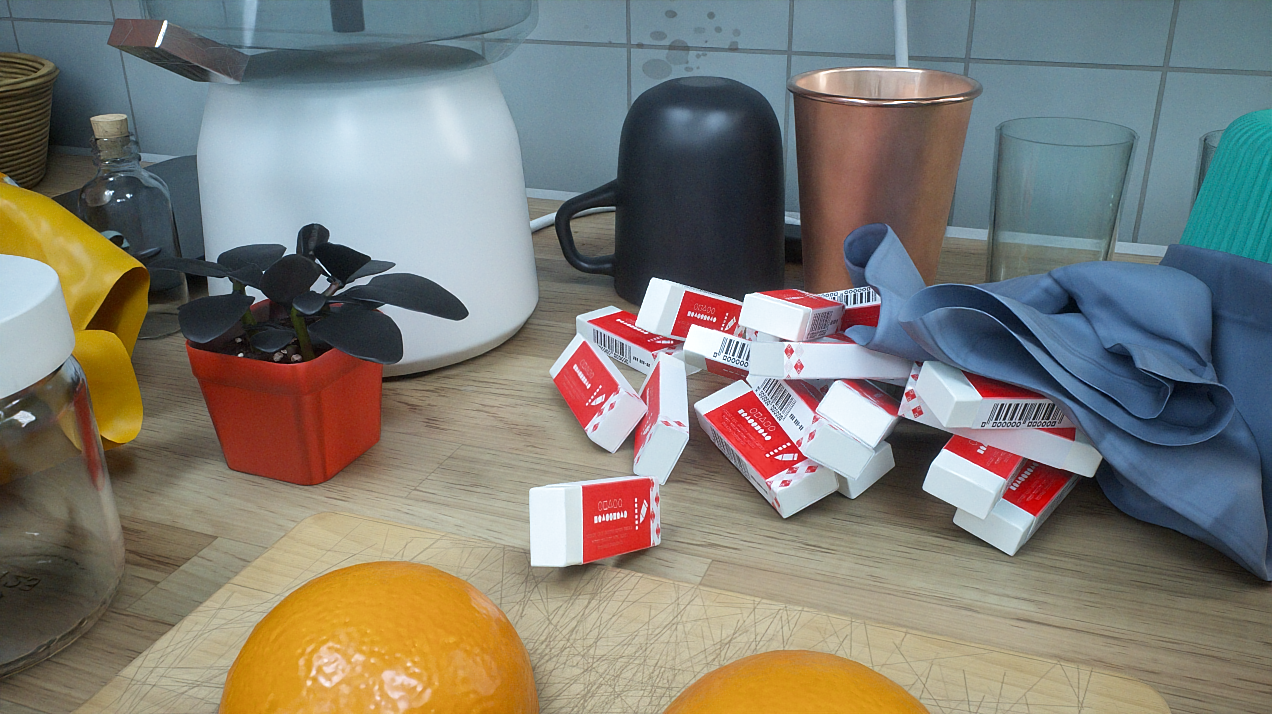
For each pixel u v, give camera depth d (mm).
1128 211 616
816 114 493
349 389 399
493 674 246
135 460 416
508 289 492
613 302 560
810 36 640
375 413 420
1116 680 274
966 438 361
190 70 395
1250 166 360
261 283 374
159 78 816
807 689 217
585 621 298
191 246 594
